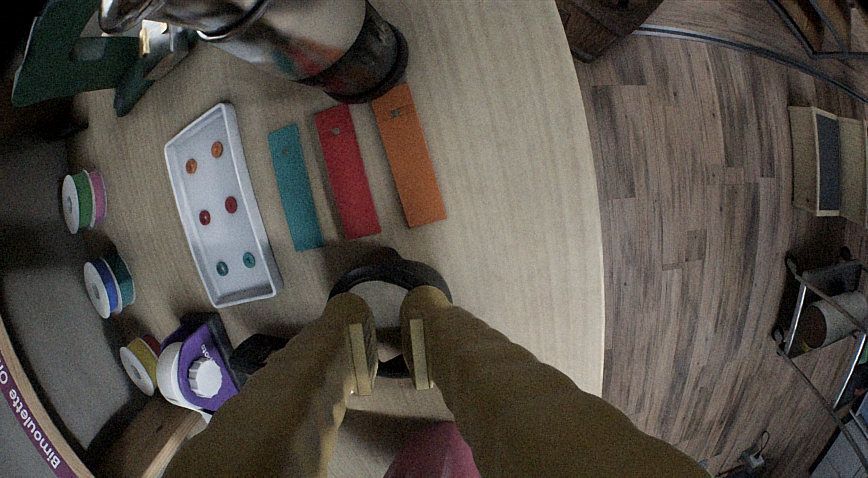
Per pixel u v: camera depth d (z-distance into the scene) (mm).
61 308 194
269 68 85
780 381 1100
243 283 224
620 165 819
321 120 165
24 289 127
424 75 152
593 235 186
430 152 174
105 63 86
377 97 155
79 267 227
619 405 1240
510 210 185
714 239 866
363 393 134
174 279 237
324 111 162
